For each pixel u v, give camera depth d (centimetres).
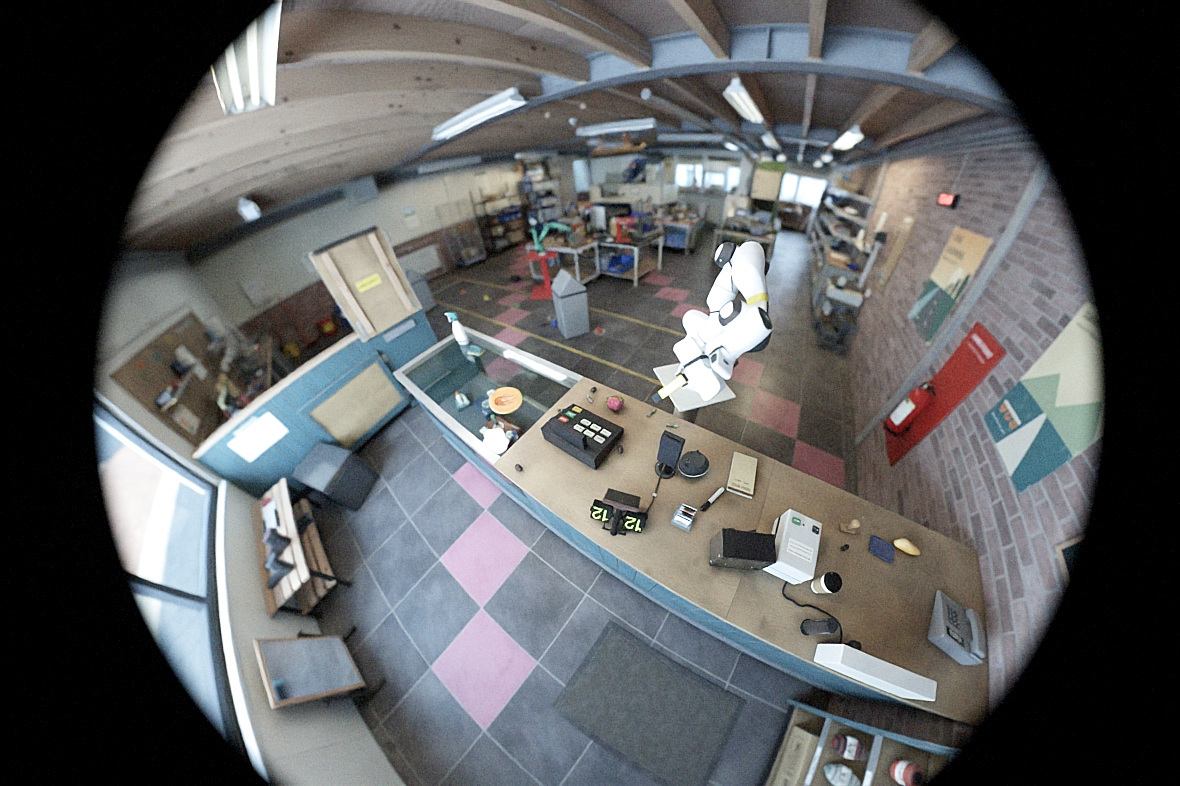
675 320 373.0
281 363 275.5
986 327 81.9
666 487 100.1
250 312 322.1
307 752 46.0
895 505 123.5
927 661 40.7
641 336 346.5
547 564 161.4
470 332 196.5
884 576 63.5
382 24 56.9
